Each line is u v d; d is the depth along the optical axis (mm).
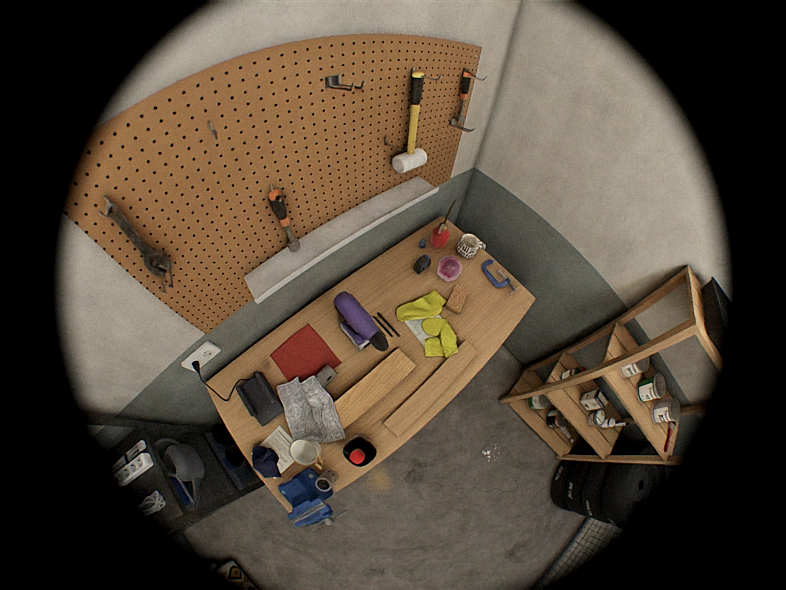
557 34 371
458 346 881
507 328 938
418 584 781
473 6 334
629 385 652
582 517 958
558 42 392
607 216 689
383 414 757
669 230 457
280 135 391
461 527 1069
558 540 880
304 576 754
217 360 745
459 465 1345
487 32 440
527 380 1573
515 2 350
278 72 277
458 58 475
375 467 1325
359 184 669
